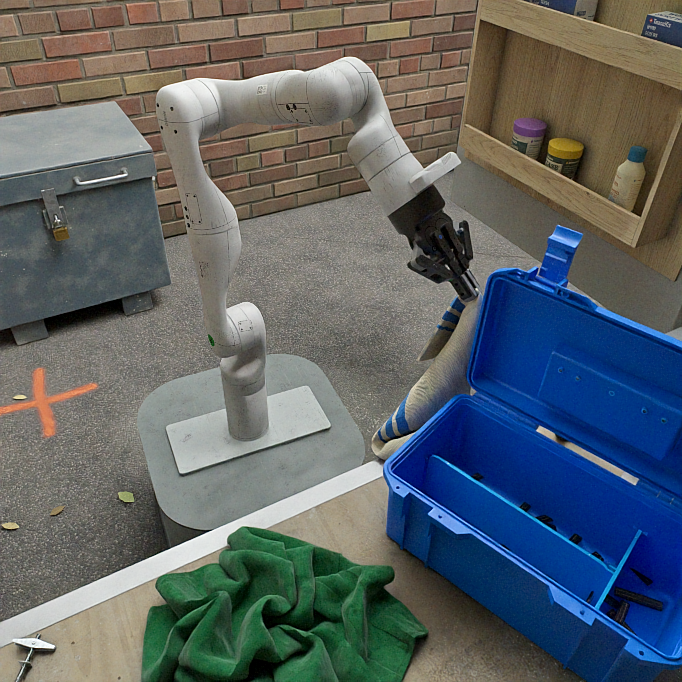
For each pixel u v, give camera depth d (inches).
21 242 74.07
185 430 55.57
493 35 61.31
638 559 32.47
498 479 36.70
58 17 79.08
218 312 45.66
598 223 54.34
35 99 83.03
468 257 33.70
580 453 39.71
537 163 58.69
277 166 107.10
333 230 108.02
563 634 28.21
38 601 55.73
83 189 73.65
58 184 71.92
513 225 69.81
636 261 56.85
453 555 31.03
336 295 93.14
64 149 73.96
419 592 32.17
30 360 80.21
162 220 102.12
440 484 35.25
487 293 32.12
